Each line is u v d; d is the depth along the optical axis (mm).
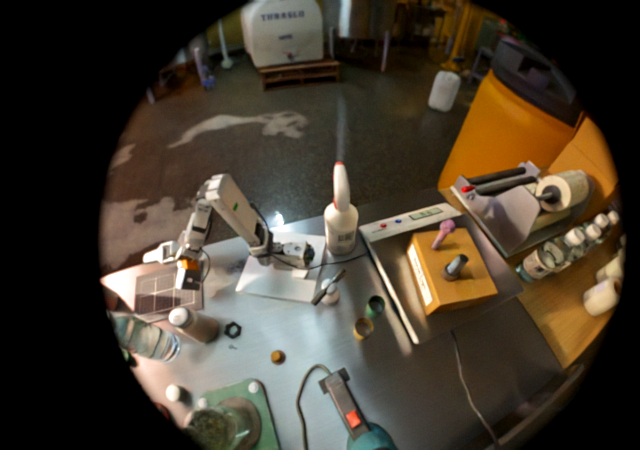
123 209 1647
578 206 668
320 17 2478
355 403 365
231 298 506
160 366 407
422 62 4039
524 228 567
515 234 599
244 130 2327
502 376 459
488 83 1292
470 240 490
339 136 2377
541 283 619
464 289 424
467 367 467
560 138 1059
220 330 465
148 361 407
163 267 528
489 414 416
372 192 1962
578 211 672
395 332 498
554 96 940
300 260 498
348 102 2818
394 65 3773
